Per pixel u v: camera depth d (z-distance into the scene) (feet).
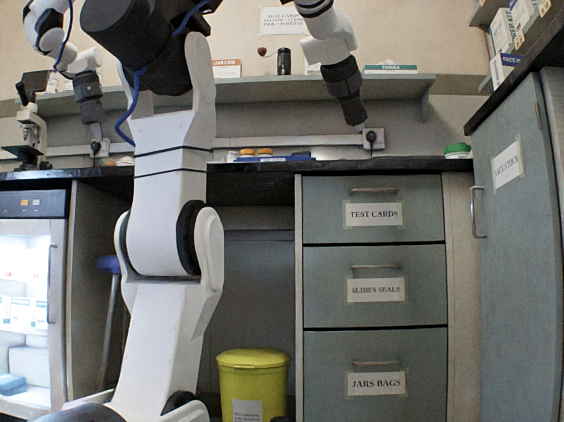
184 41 2.625
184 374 2.513
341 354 3.722
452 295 3.731
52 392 3.760
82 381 4.025
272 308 5.667
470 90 5.985
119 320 5.028
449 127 5.913
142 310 2.605
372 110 6.033
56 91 6.089
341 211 3.940
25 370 5.029
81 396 3.964
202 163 2.949
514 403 2.671
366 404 3.627
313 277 3.857
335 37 3.006
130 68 2.538
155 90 2.825
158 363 2.407
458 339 3.658
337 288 3.825
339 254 3.876
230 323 5.671
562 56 2.284
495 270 3.212
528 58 2.457
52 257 3.993
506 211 3.010
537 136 2.481
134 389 2.340
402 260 3.825
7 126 6.455
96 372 4.342
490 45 6.007
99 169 4.071
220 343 5.633
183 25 2.550
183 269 2.610
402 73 5.544
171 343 2.454
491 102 3.150
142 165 2.731
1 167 6.334
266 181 4.329
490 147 3.290
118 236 2.696
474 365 3.604
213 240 2.680
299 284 3.849
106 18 2.135
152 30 2.334
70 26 3.433
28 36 3.432
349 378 3.679
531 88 2.511
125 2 2.124
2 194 4.152
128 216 2.677
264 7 6.464
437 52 6.142
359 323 3.758
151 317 2.567
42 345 5.506
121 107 6.216
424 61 6.130
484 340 3.379
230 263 5.808
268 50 6.329
